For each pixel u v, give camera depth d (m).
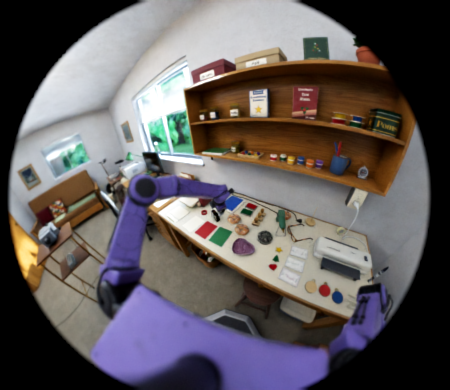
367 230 0.576
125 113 1.877
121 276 0.203
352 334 0.098
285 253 0.638
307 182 0.751
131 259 0.246
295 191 0.840
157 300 0.164
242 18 0.375
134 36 0.567
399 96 0.181
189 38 0.599
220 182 1.285
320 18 0.203
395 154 0.264
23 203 1.205
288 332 0.691
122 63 0.918
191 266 1.368
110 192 2.906
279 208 0.954
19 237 0.770
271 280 0.529
